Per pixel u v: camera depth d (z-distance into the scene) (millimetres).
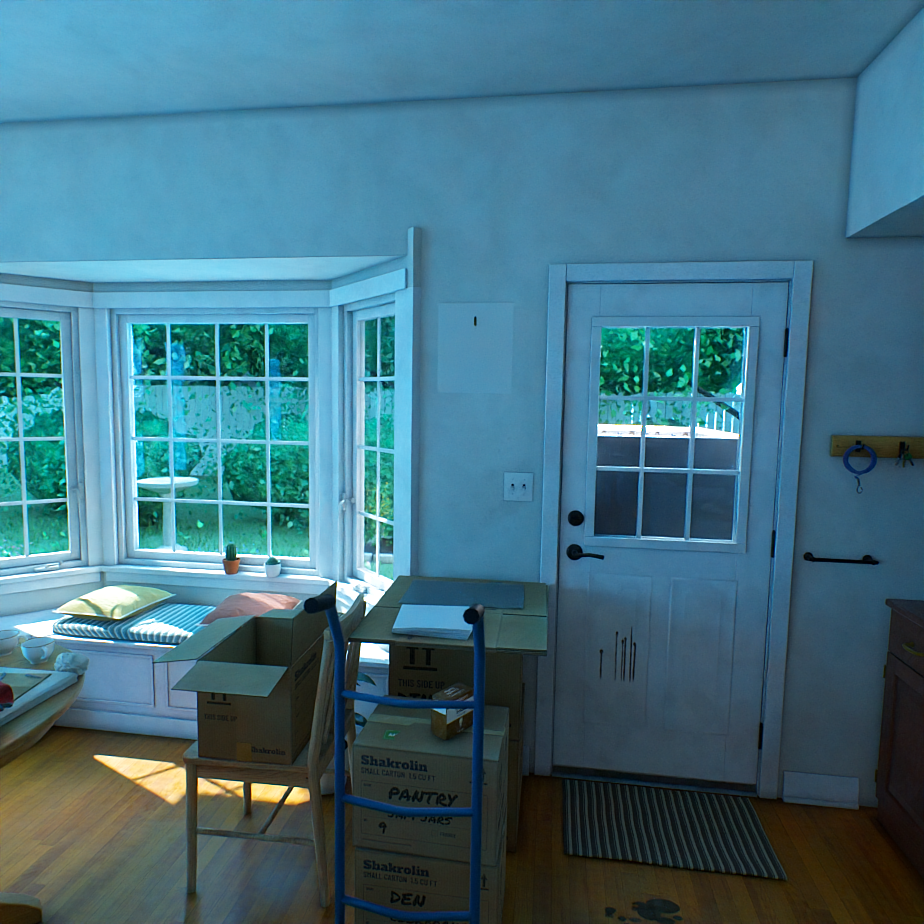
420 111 2519
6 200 2819
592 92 2419
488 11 1930
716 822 2392
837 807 2503
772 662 2498
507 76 2316
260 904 1979
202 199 2685
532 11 1927
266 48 2156
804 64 2201
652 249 2439
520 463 2590
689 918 1952
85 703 3003
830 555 2446
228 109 2620
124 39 2115
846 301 2355
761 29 2000
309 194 2616
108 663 2964
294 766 1937
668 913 1970
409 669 2208
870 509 2409
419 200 2552
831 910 1992
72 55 2221
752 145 2354
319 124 2583
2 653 1958
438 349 2596
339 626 1449
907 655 2244
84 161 2748
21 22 2028
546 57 2183
